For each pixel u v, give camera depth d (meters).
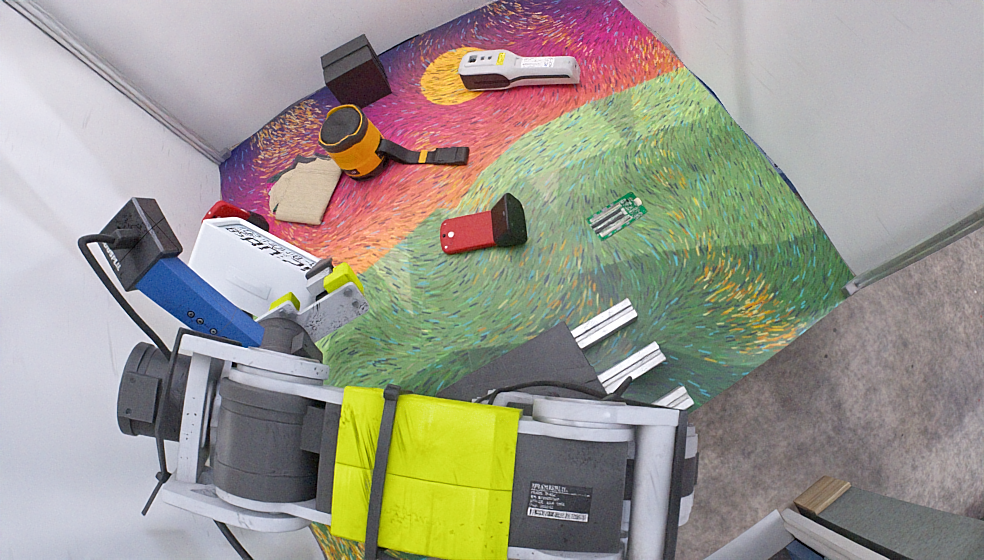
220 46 0.522
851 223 0.571
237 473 0.127
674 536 0.150
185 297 0.185
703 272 0.619
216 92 0.579
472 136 0.692
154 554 0.241
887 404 1.226
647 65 0.741
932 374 1.251
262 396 0.139
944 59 0.311
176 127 0.555
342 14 0.634
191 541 0.292
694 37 0.667
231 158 0.695
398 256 0.626
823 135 0.540
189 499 0.118
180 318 0.187
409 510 0.143
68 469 0.199
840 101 0.477
